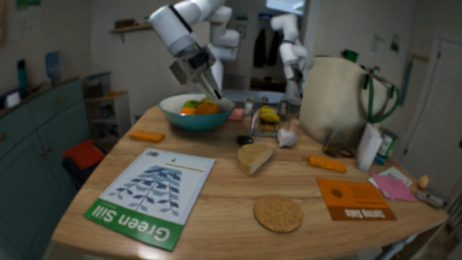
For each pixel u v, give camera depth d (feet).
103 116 5.724
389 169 1.872
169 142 1.801
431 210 1.301
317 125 2.116
